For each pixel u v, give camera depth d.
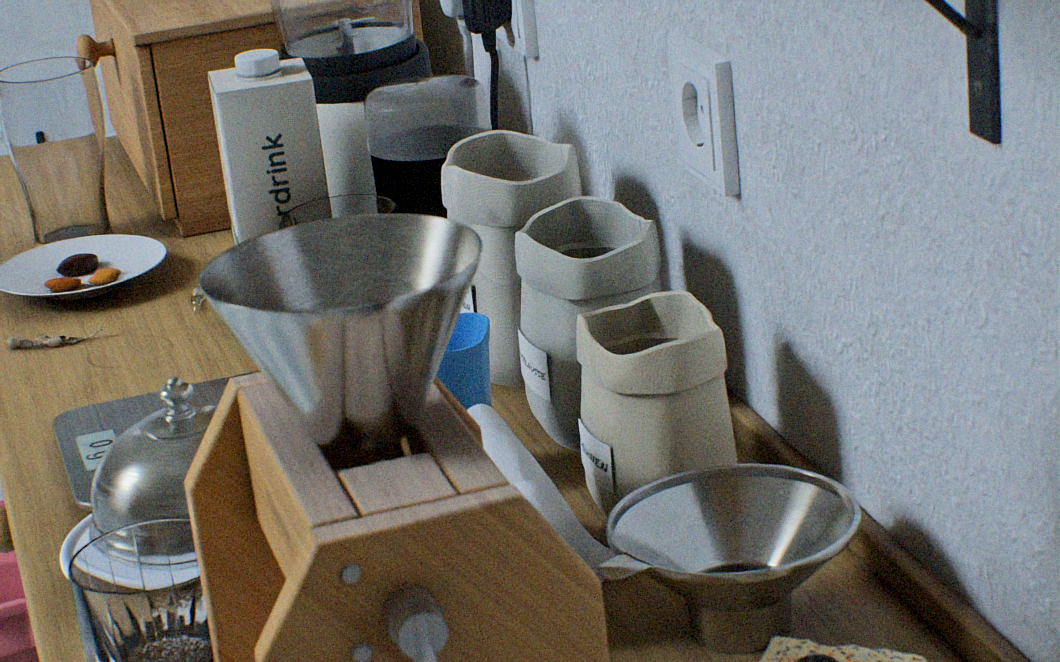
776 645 1.093
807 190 1.256
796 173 1.267
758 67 1.291
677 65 1.389
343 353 0.921
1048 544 1.054
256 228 1.651
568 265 1.378
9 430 1.562
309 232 1.012
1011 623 1.110
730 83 1.336
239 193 1.640
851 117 1.177
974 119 1.032
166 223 1.972
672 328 1.341
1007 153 1.017
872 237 1.182
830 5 1.175
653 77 1.475
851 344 1.238
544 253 1.388
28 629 2.697
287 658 0.900
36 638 1.271
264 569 1.084
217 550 1.074
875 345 1.206
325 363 0.925
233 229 1.688
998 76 1.010
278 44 1.899
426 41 2.084
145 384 1.616
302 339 0.916
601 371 1.276
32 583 1.334
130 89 1.972
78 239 1.888
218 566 1.076
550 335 1.404
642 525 1.203
